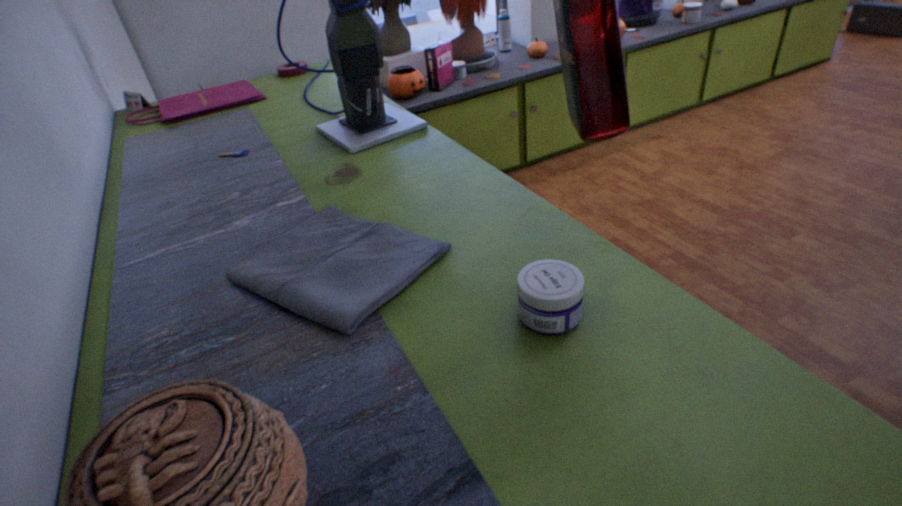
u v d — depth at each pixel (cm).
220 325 51.5
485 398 40.5
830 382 141.3
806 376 38.8
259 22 241.3
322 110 103.4
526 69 246.1
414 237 59.5
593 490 33.5
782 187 225.8
